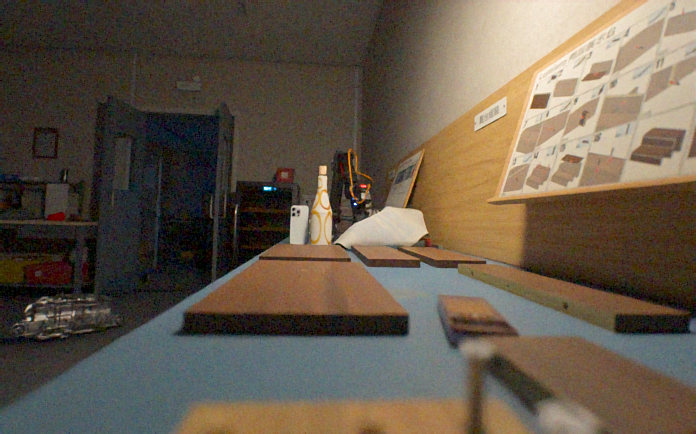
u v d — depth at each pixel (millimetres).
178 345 238
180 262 5951
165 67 3748
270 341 252
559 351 203
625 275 489
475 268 574
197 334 261
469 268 585
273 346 243
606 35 524
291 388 183
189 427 110
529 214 720
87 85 3662
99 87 3673
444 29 1315
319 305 297
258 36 3329
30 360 1862
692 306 398
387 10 2539
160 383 183
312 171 3851
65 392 170
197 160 9386
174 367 203
